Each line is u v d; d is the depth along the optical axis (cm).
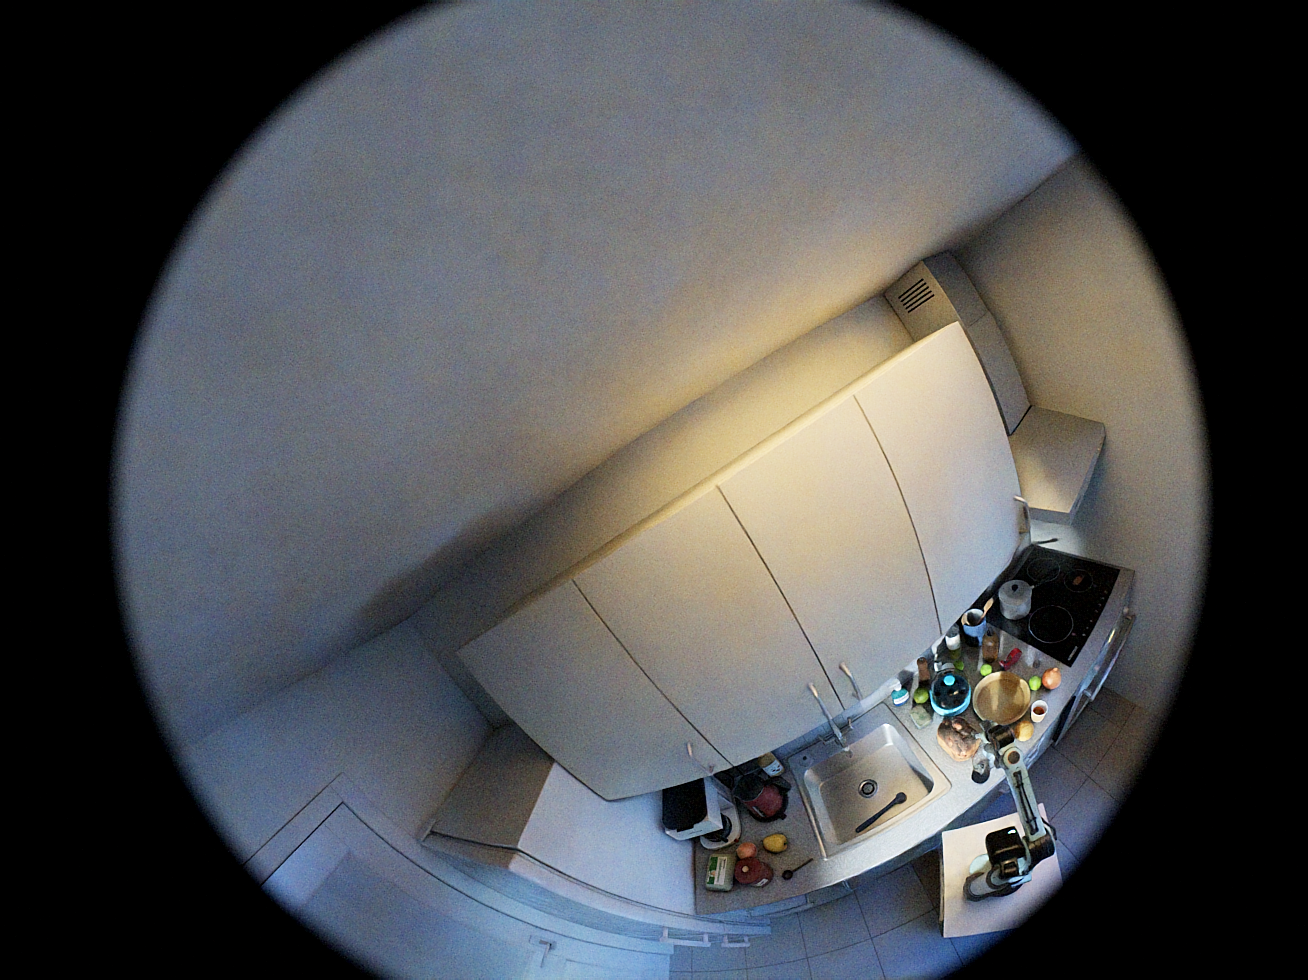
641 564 51.7
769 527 49.5
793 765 84.8
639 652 53.8
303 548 15.4
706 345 43.4
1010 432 49.2
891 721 73.8
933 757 48.6
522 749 73.1
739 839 63.3
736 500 49.3
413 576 52.5
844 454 47.0
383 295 7.9
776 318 47.8
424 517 33.5
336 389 9.6
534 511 84.2
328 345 7.3
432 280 9.4
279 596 14.9
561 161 7.3
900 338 71.7
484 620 92.9
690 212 14.5
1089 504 35.0
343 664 56.7
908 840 29.6
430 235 7.1
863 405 45.7
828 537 48.9
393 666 76.4
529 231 10.5
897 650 50.5
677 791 76.1
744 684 53.4
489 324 15.2
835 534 48.8
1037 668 37.9
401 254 6.9
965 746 39.7
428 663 92.7
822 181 13.7
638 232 14.6
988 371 48.0
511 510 64.5
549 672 56.1
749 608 51.4
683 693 54.4
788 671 52.5
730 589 51.2
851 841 41.3
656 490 83.3
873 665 51.2
